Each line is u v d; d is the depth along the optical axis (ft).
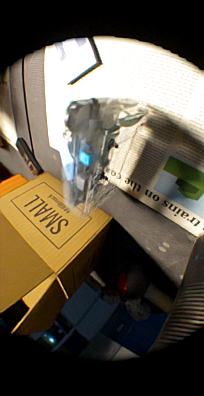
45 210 0.808
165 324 0.331
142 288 0.802
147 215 0.661
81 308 8.700
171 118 0.393
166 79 0.343
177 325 0.282
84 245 0.695
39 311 0.585
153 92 0.383
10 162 1.532
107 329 6.420
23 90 0.740
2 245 0.604
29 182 0.949
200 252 0.431
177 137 0.411
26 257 0.601
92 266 1.183
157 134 0.445
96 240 0.800
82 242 0.704
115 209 0.788
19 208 0.793
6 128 1.142
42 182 0.965
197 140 0.380
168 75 0.334
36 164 1.076
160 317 4.654
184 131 0.390
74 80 0.515
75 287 1.089
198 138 0.376
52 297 0.674
